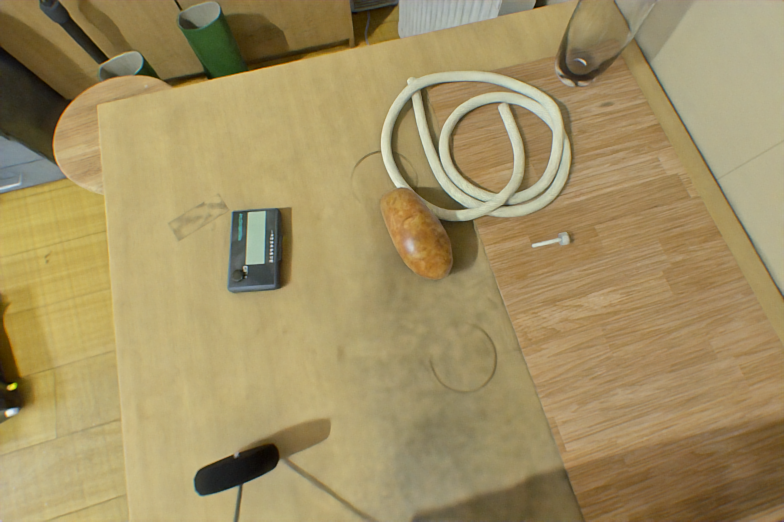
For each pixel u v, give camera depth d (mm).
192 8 1064
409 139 450
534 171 438
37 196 1267
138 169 430
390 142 438
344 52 483
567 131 454
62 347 1132
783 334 394
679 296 400
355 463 350
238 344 378
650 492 346
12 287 1179
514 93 455
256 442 353
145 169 430
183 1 1108
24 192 1270
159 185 425
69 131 836
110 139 440
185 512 336
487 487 347
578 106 465
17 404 1047
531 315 390
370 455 352
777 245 408
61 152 820
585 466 351
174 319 383
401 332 385
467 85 470
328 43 1451
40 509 1013
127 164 431
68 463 1046
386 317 389
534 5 712
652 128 458
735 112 413
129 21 1111
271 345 378
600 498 344
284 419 359
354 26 1506
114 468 1045
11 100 1085
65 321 1154
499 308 395
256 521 335
